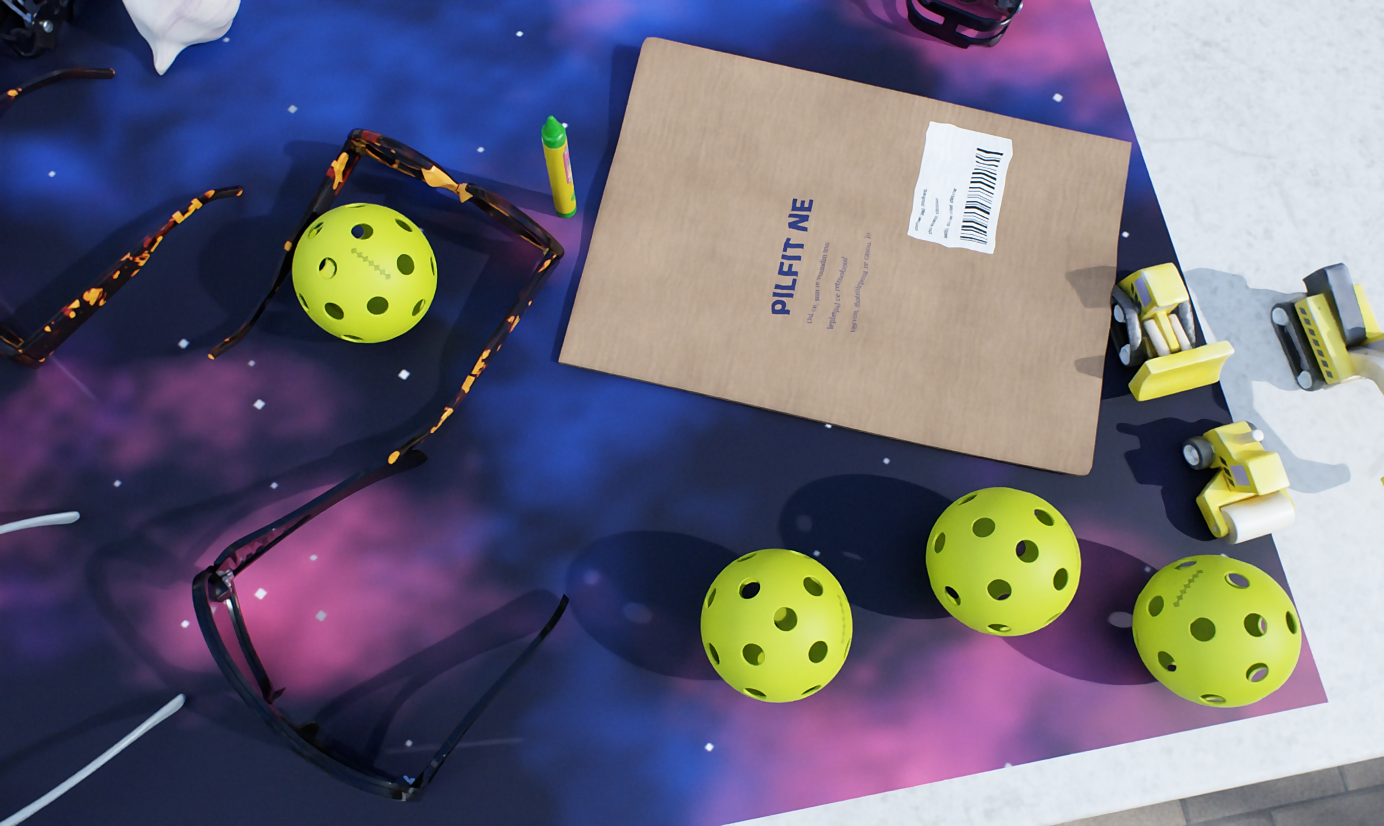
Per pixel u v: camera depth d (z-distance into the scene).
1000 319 0.588
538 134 0.621
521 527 0.558
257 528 0.554
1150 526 0.566
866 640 0.546
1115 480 0.573
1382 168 0.629
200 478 0.561
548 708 0.533
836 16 0.648
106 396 0.572
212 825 0.515
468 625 0.543
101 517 0.554
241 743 0.525
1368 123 0.638
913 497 0.567
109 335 0.581
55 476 0.559
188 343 0.581
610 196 0.603
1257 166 0.628
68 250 0.594
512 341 0.586
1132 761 0.534
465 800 0.520
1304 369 0.594
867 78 0.637
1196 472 0.575
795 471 0.570
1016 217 0.608
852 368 0.579
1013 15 0.623
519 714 0.532
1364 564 0.564
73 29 0.633
